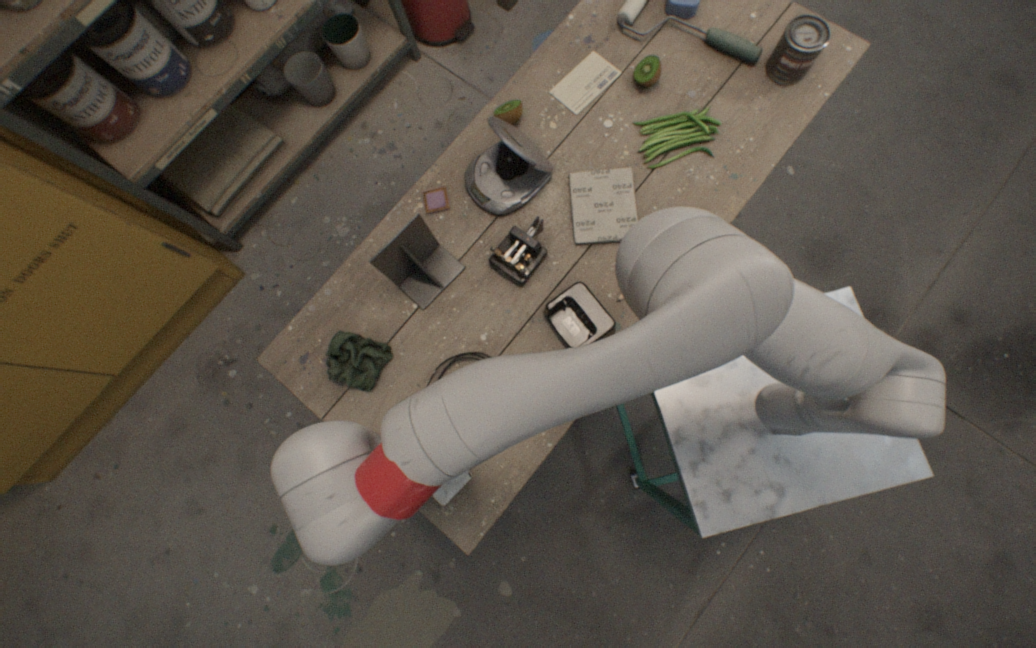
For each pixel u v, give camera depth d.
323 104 1.762
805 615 1.426
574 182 0.785
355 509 0.300
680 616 1.450
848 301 0.841
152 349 1.667
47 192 1.087
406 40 1.823
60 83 1.178
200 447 1.672
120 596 1.585
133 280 1.399
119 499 1.654
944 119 1.723
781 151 0.781
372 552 1.555
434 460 0.290
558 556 1.511
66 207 1.137
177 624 1.553
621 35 0.849
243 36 1.410
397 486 0.288
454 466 0.296
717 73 0.819
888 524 1.461
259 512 1.609
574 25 0.861
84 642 1.563
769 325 0.273
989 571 1.415
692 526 0.824
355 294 0.783
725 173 0.780
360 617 1.517
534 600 1.490
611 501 1.534
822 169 1.717
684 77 0.823
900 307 1.595
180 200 1.854
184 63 1.368
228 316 1.768
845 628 1.412
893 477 0.776
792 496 0.781
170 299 1.548
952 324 1.571
